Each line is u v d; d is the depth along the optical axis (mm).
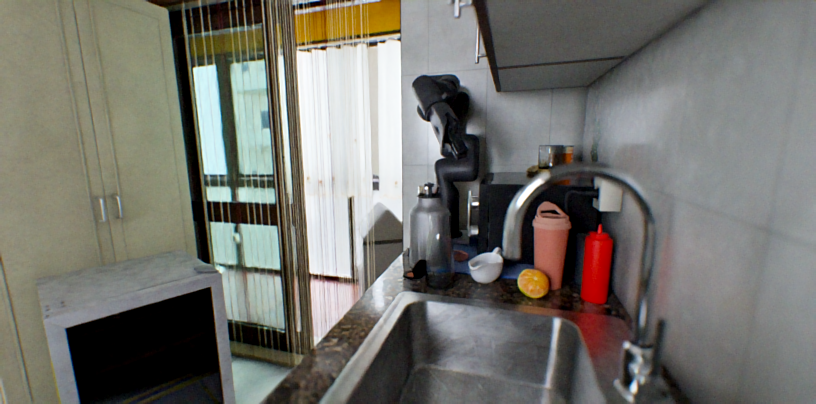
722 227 481
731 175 467
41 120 1353
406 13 1564
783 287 372
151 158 1776
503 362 858
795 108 366
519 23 611
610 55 866
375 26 2946
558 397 798
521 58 875
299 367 649
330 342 728
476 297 921
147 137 1752
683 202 590
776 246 384
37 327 1368
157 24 1777
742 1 459
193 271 1324
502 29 642
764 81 413
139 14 1690
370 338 732
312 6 1947
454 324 888
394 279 1056
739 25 463
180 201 1944
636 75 840
